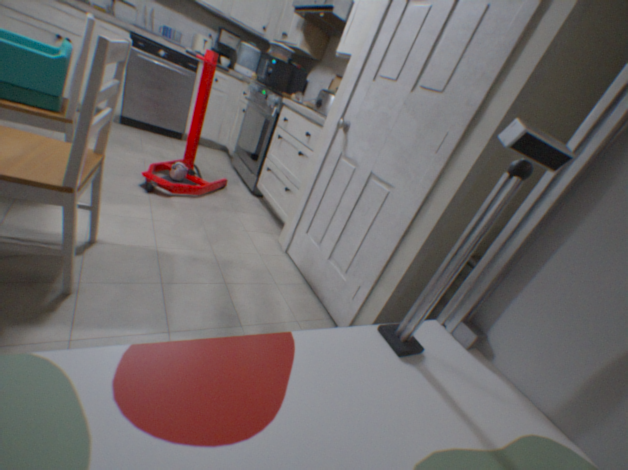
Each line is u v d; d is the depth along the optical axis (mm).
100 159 1220
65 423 232
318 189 1889
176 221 1915
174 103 3162
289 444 286
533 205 499
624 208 436
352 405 354
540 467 387
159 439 248
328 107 2350
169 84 3051
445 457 343
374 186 1505
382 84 1515
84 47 1349
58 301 1111
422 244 1250
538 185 493
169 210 1999
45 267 1217
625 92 425
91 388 260
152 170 2229
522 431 433
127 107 2996
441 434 369
